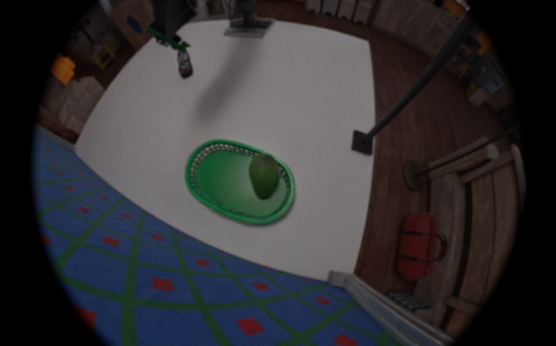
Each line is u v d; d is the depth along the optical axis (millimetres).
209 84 466
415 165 1073
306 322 132
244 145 354
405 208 991
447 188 812
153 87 483
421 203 995
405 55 1636
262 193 317
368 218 982
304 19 1839
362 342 94
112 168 378
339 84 458
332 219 334
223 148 390
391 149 1144
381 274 851
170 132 411
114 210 219
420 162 1106
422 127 1221
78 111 538
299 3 2121
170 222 332
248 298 160
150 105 452
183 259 197
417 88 178
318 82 460
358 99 439
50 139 256
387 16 1465
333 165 373
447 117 1283
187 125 416
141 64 555
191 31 621
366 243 929
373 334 106
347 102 435
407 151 1138
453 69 1571
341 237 321
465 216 660
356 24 1861
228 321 105
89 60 1706
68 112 459
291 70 478
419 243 712
